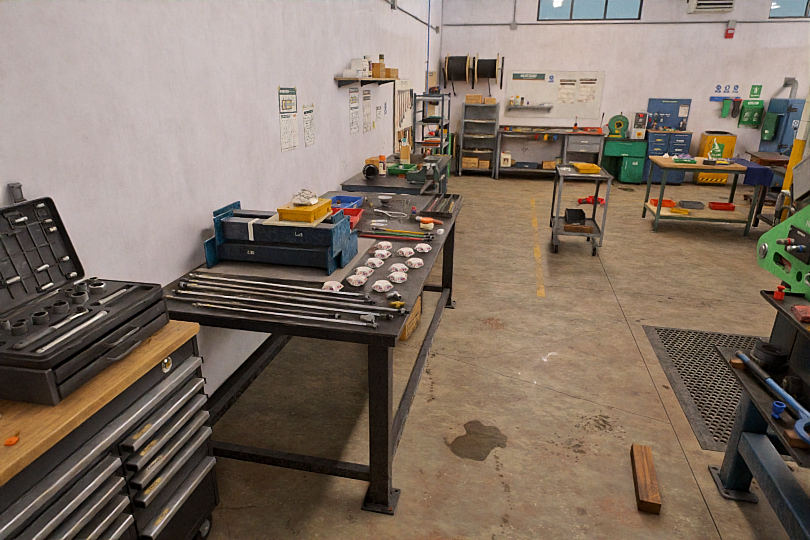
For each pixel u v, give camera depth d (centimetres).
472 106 1021.9
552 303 446.5
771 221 636.3
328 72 432.8
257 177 327.6
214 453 245.3
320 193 437.7
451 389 321.3
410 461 260.5
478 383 327.9
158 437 168.0
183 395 178.1
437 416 295.5
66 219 189.1
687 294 468.2
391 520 225.6
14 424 131.2
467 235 638.3
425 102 883.2
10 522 116.3
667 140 929.0
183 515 188.7
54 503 132.1
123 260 219.0
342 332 200.2
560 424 289.7
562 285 485.9
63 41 181.8
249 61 306.4
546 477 250.9
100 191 203.7
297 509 230.9
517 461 261.3
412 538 216.9
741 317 423.6
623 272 520.4
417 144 807.6
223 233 257.3
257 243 259.6
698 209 677.4
